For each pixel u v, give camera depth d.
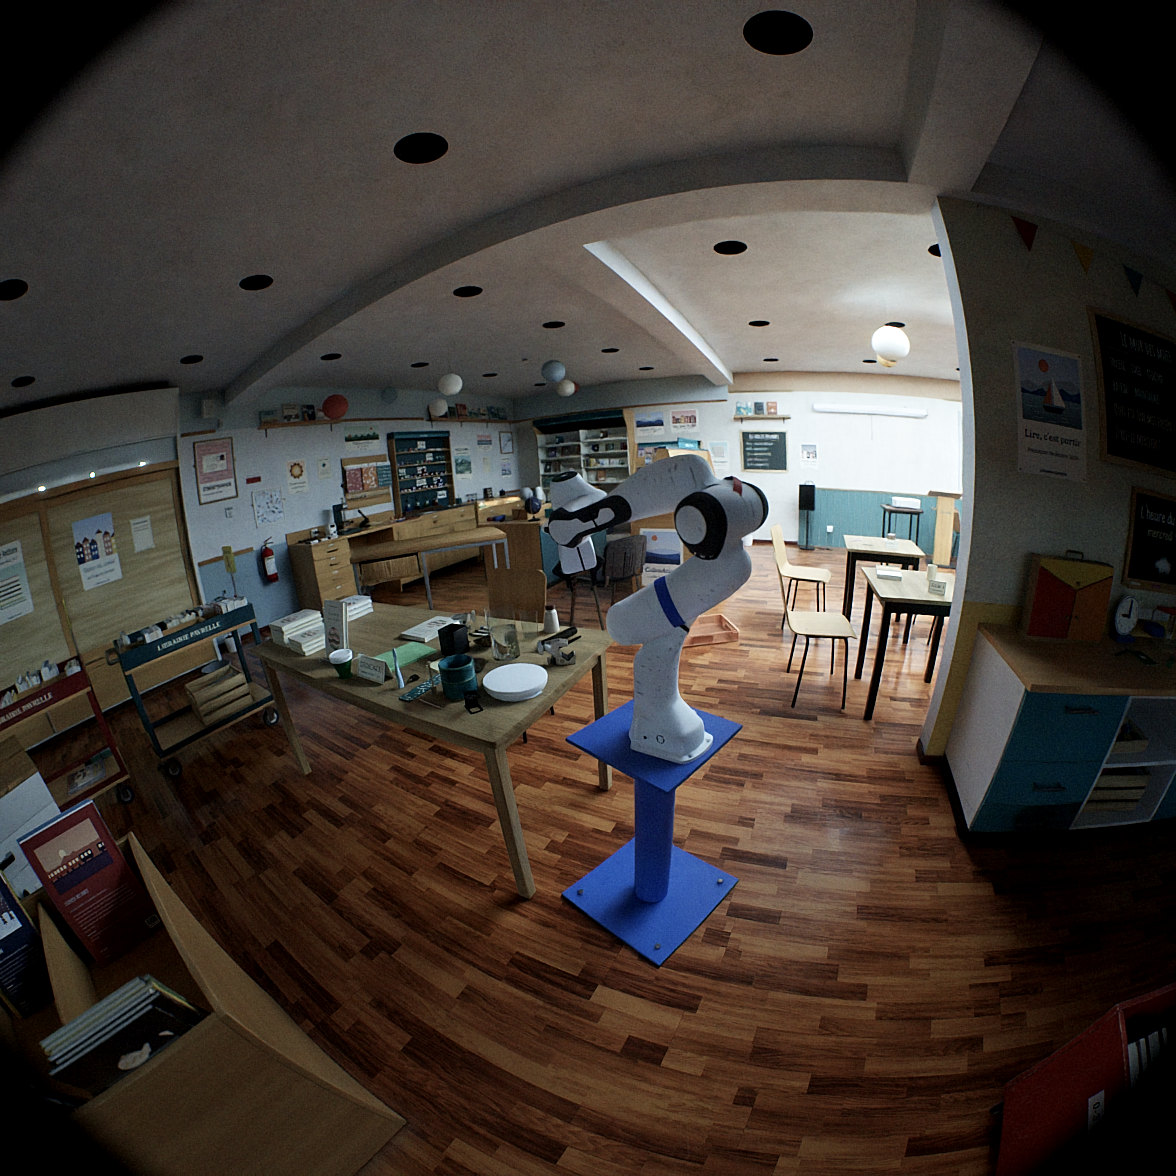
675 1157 0.447
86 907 0.357
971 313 1.089
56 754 1.673
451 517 6.521
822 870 1.302
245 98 0.471
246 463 3.994
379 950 1.091
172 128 0.405
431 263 2.024
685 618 0.934
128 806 1.469
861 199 1.171
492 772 1.188
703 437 7.073
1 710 0.792
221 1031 0.269
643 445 7.564
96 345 1.404
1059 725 0.903
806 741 2.086
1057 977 0.462
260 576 4.341
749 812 1.679
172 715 2.122
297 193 1.130
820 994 0.836
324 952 1.037
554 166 1.377
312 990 0.879
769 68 0.649
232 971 0.569
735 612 4.045
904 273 2.061
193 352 2.326
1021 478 1.194
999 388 1.136
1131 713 0.936
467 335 3.928
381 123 0.876
